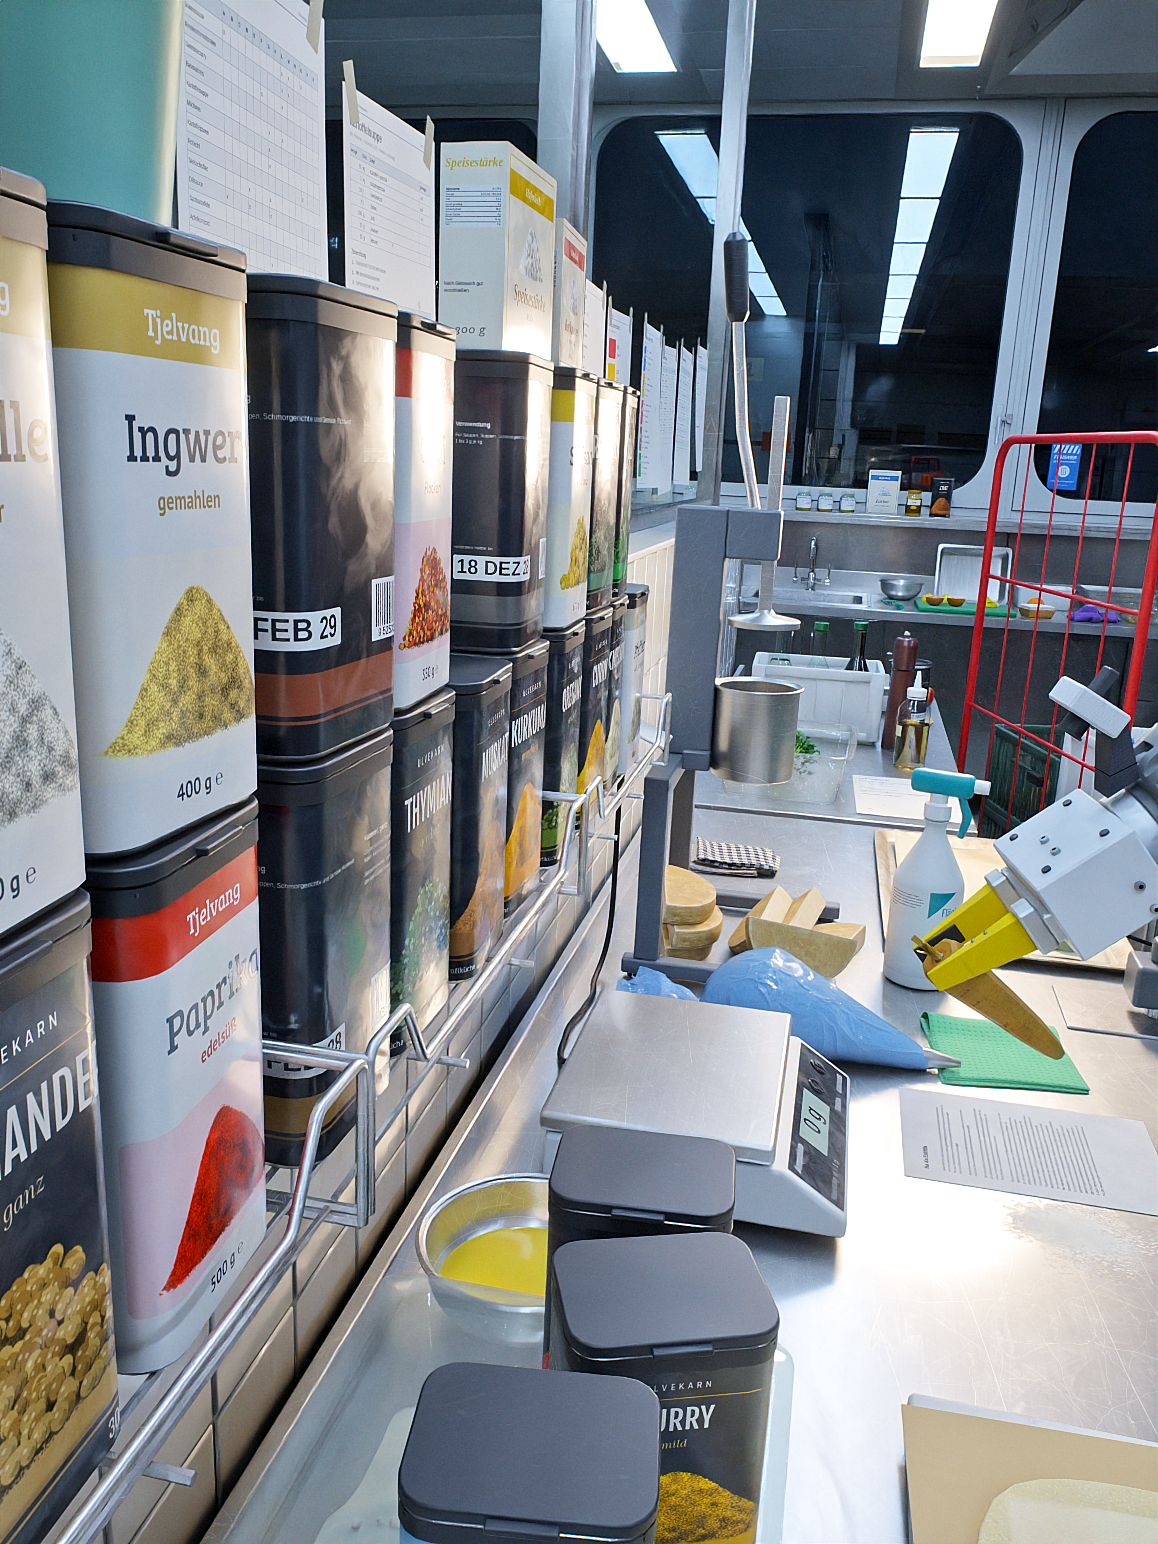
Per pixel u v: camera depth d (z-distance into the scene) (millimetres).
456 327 775
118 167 365
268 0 808
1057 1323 921
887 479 5580
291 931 533
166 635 395
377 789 583
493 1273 911
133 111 363
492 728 762
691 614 1498
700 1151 687
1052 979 1550
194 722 416
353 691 545
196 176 744
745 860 1917
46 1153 351
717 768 1524
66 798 346
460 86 5402
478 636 819
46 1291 357
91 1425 389
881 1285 955
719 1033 1169
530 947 1363
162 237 365
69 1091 359
